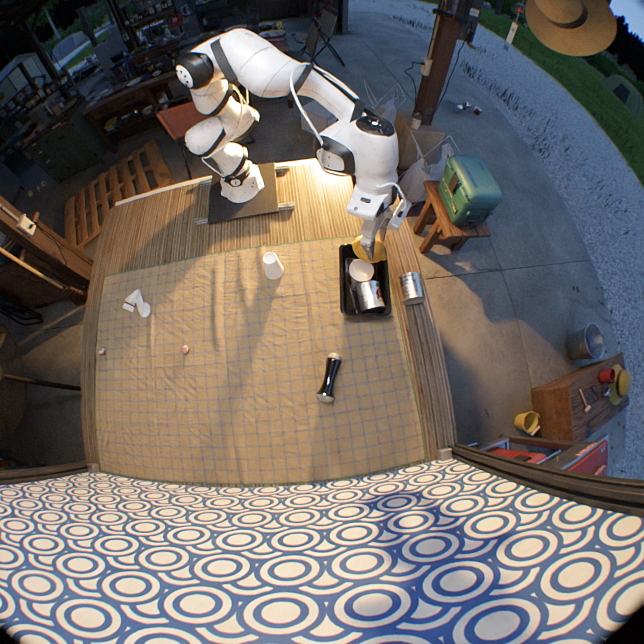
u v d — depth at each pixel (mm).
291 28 3514
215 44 377
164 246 1058
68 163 2111
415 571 241
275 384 865
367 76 2644
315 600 212
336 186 1120
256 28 2017
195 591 216
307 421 823
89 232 2004
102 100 1703
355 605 192
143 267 1030
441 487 530
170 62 1648
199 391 862
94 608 103
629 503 111
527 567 151
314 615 180
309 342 907
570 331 1544
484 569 190
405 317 923
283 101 2453
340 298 879
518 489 371
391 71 2714
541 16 307
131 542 319
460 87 2633
